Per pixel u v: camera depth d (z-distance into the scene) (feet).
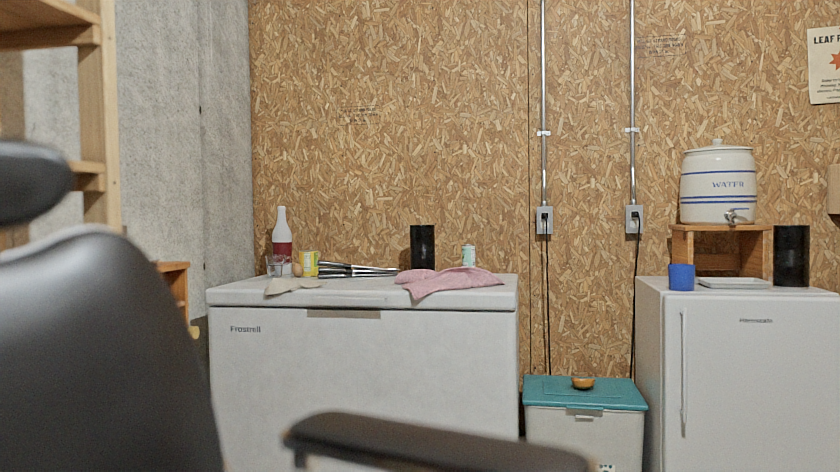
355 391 6.078
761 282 6.051
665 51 7.237
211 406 2.467
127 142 5.771
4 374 1.800
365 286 6.350
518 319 7.185
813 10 6.903
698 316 5.589
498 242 7.726
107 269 2.173
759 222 7.101
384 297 5.924
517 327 6.492
